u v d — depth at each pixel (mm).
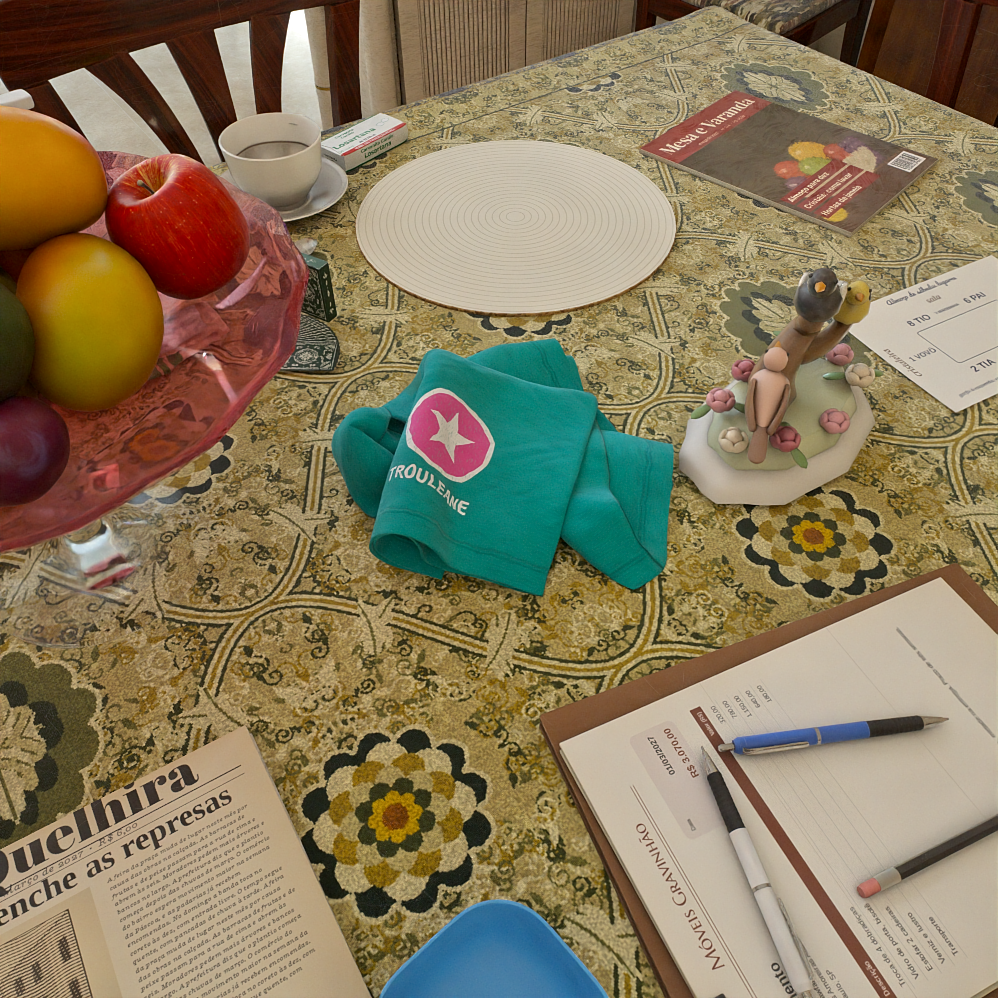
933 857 481
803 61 1205
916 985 446
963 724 540
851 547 653
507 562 623
